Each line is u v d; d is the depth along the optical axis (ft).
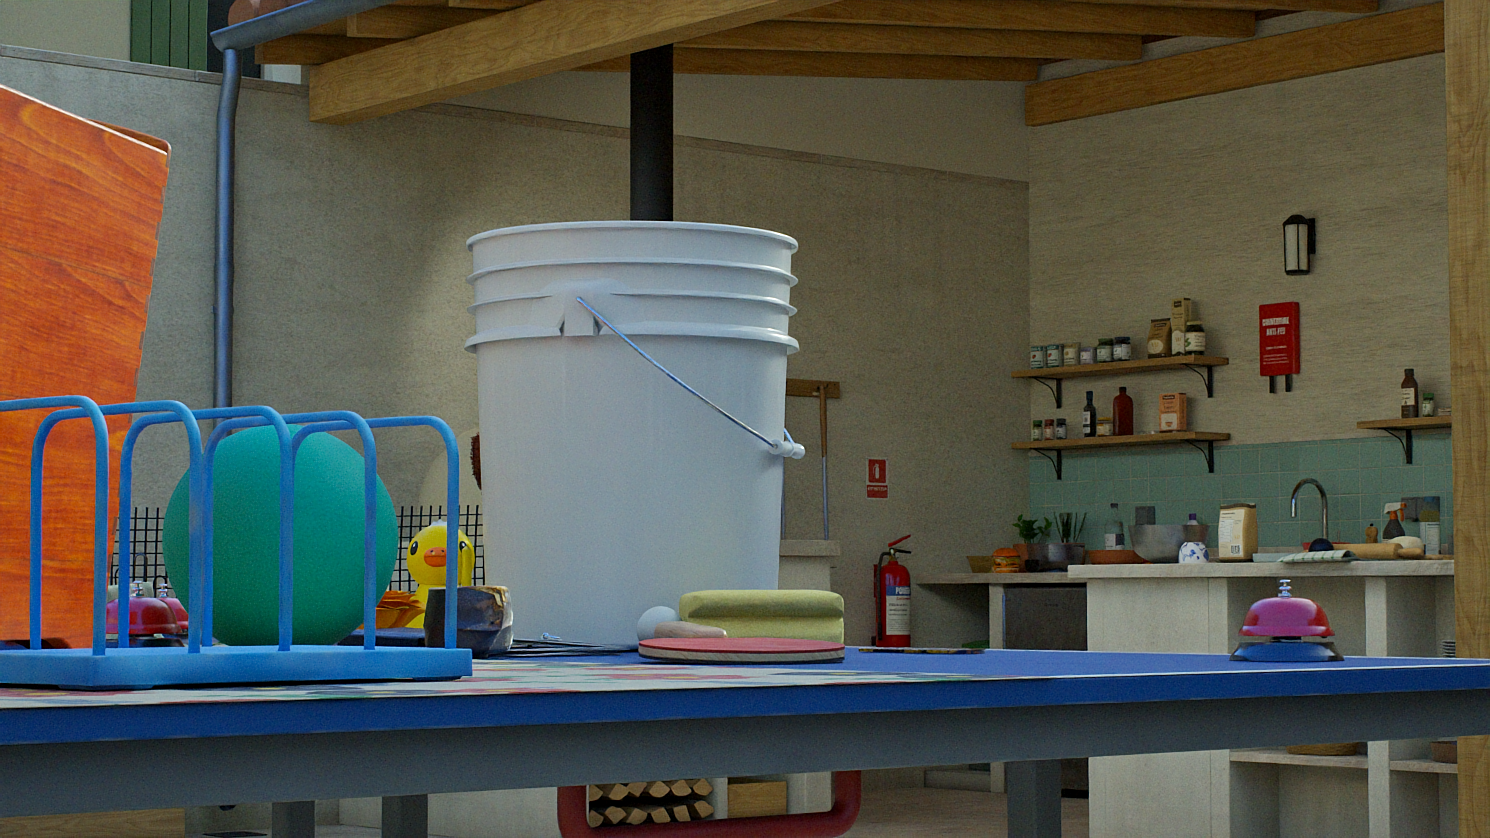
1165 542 26.945
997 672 5.698
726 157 36.554
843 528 37.552
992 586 37.372
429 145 33.557
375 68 31.240
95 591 4.580
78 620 5.992
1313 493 35.917
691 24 26.861
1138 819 26.767
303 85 32.453
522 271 7.910
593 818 29.403
